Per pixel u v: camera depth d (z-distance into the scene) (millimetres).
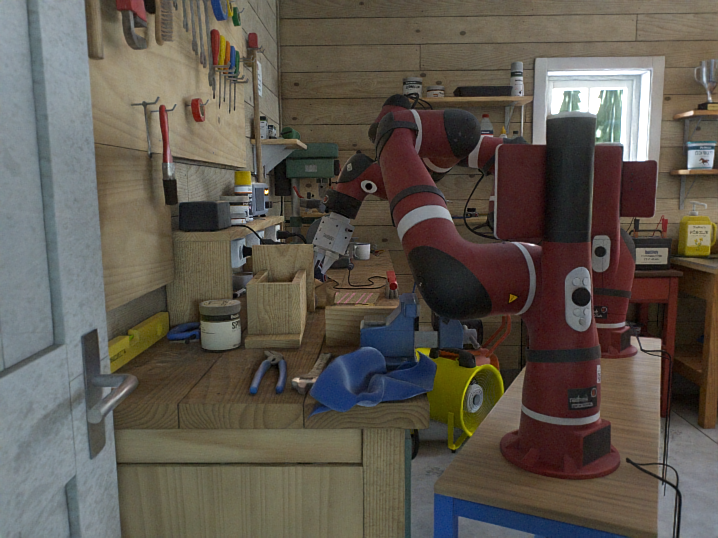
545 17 3354
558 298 1035
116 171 1173
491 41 3376
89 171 720
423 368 1077
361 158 1672
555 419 1040
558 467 1033
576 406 1029
